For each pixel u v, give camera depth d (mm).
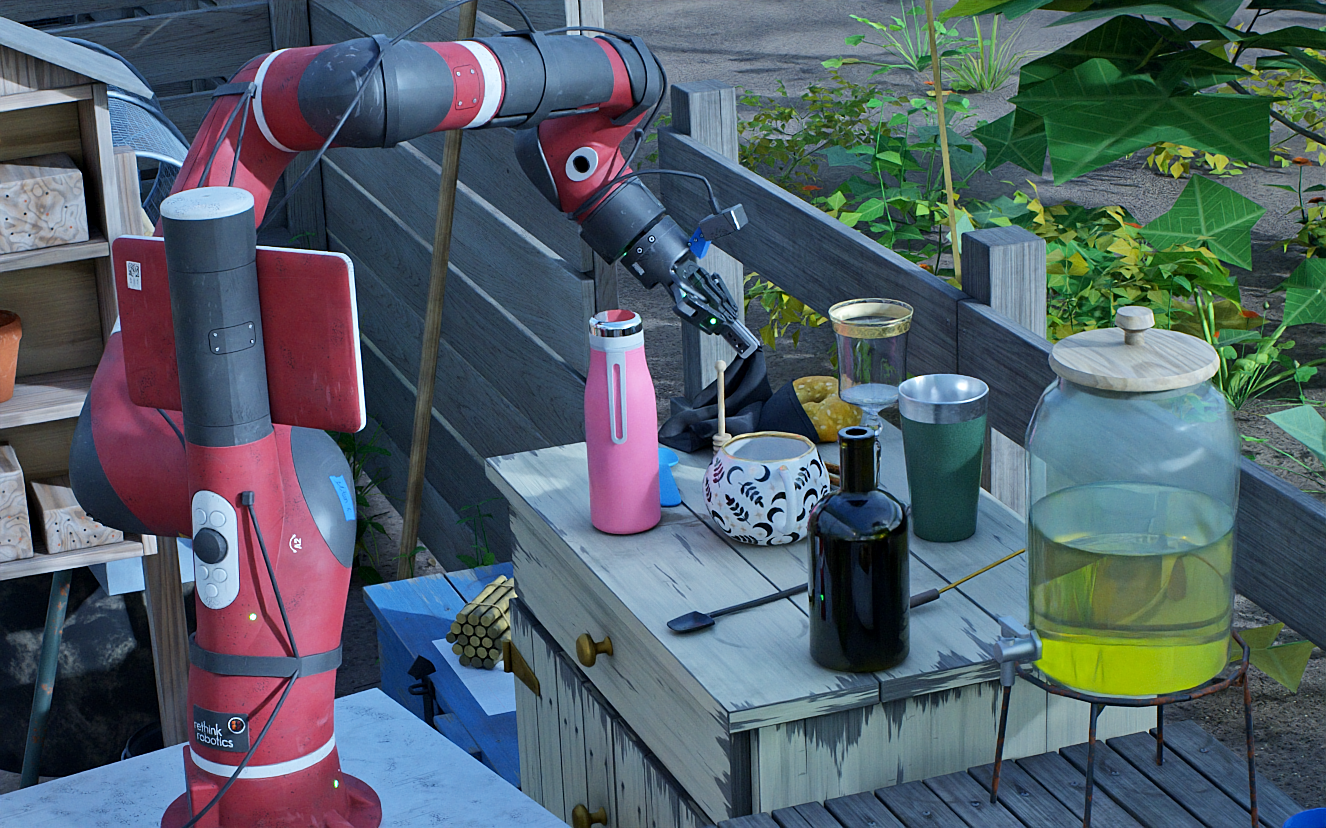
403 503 5220
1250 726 2243
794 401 3023
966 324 2937
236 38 5293
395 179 4859
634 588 2679
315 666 2518
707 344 3831
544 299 4113
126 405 2608
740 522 2736
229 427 2439
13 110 3454
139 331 2511
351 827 2578
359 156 5092
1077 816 2360
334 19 5106
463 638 3546
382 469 5342
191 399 2440
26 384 3543
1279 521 2383
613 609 2681
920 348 3063
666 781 2655
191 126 5326
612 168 3024
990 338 2886
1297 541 2358
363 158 5064
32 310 3552
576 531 2828
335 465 2540
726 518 2742
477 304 4478
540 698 3035
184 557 4056
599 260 3924
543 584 2957
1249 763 2255
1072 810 2369
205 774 2558
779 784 2465
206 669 2515
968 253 2951
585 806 2941
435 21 4432
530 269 4156
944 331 2994
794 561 2718
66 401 3466
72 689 4313
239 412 2437
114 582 4016
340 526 2524
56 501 3538
